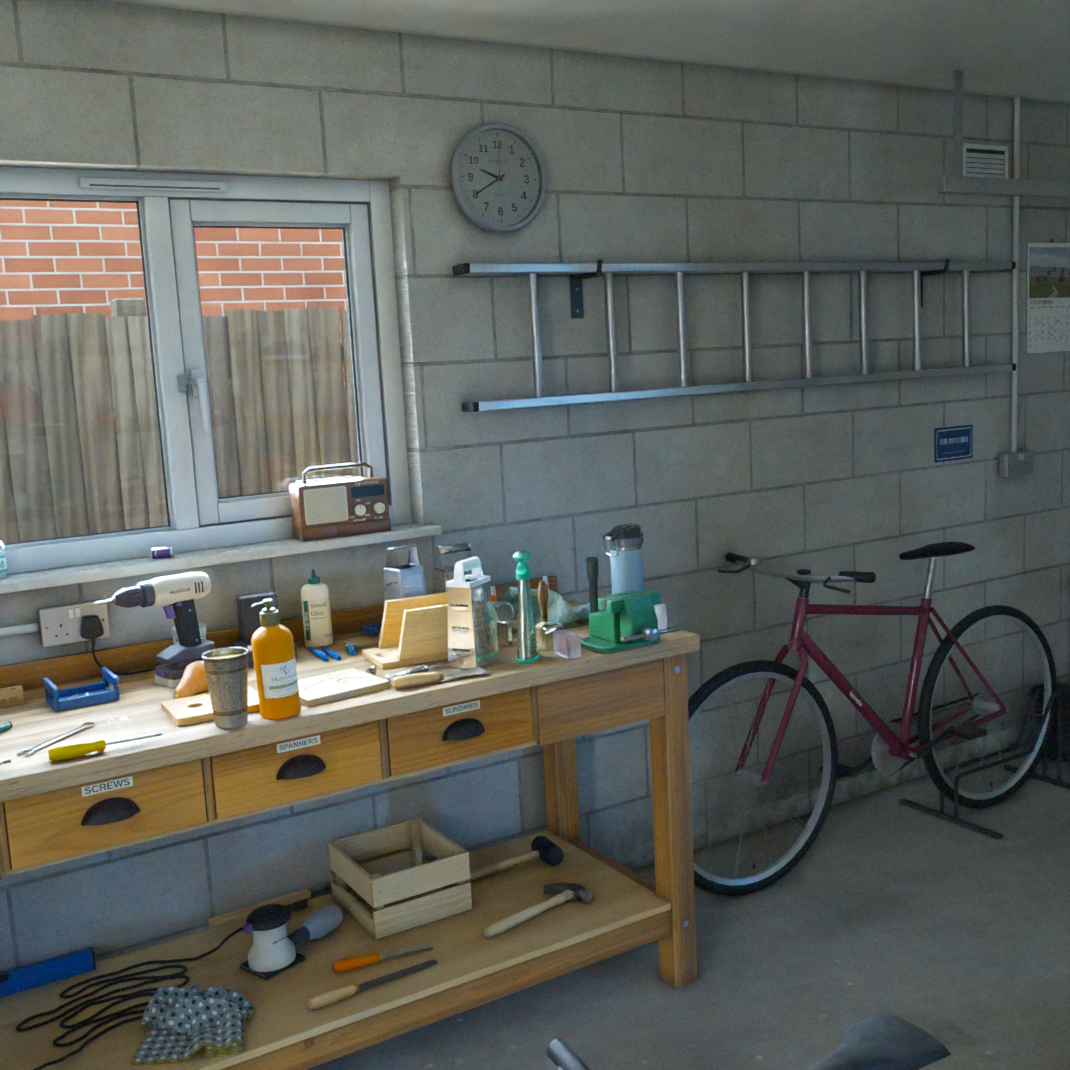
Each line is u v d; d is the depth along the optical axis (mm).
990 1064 2563
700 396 3569
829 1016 2778
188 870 2885
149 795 2200
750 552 3737
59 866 2724
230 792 2282
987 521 4325
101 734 2262
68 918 2746
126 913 2816
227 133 2757
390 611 2774
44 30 2534
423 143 3017
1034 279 4322
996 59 3576
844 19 3048
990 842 3689
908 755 3699
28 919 2700
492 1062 2666
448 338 3109
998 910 3249
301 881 3044
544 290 3247
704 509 3621
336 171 2904
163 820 2219
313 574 2875
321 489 2954
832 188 3765
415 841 3104
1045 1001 2794
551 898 2906
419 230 3035
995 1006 2784
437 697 2458
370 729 2425
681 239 3473
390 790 3152
